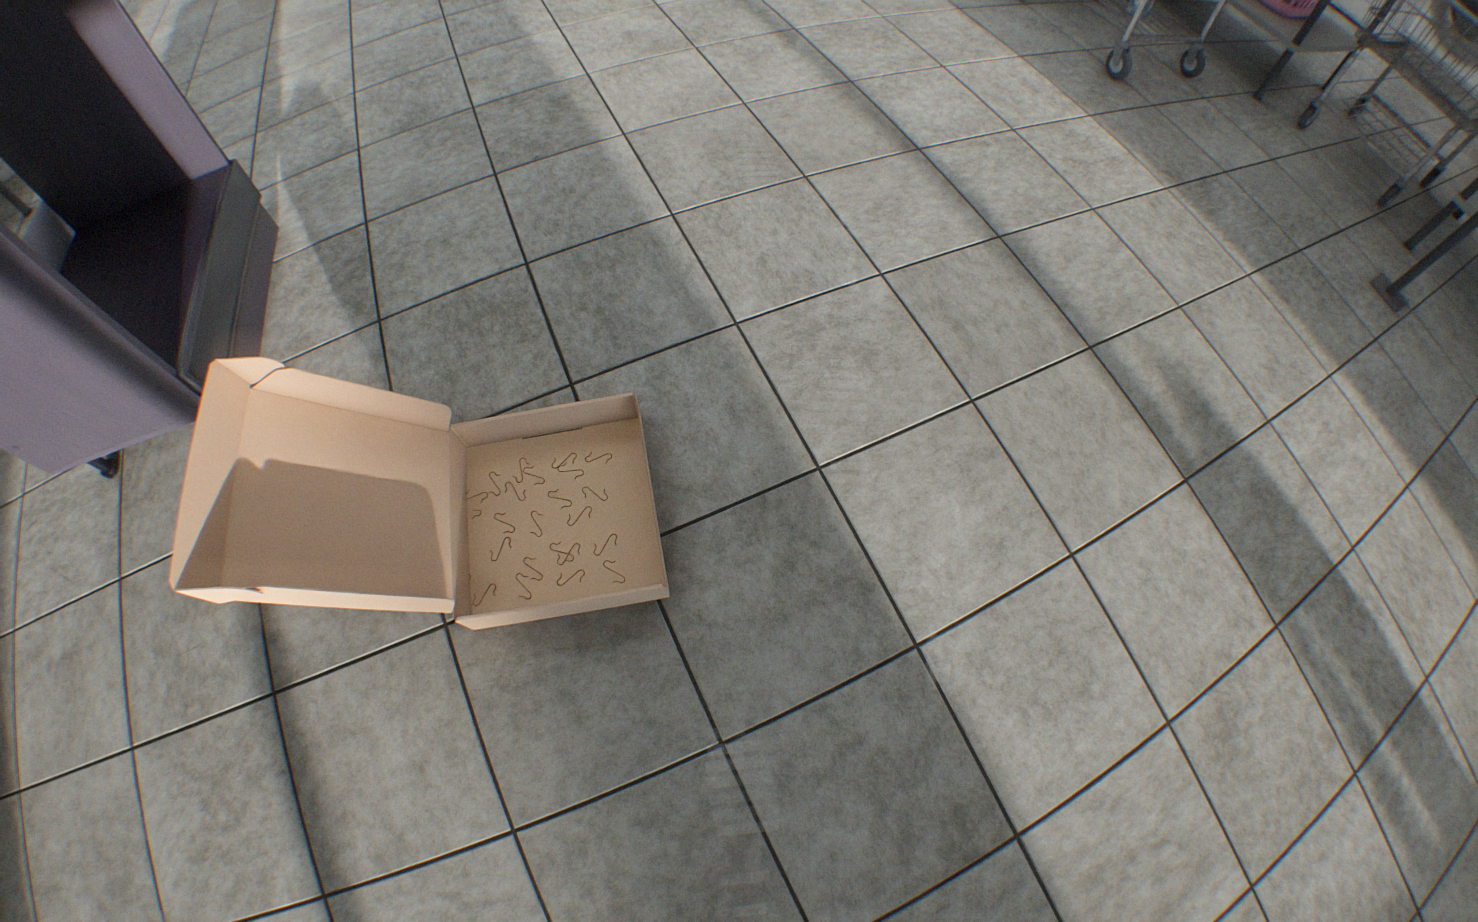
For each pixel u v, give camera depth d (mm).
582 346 1082
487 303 1122
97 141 837
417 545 799
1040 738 809
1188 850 727
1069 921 693
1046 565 926
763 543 934
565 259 1172
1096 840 742
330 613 858
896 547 935
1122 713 822
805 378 1063
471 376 1050
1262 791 758
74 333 634
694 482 974
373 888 690
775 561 922
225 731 765
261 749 759
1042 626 883
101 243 937
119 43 720
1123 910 695
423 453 866
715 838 750
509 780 771
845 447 1008
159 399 811
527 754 788
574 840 741
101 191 921
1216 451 1027
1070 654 864
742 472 984
